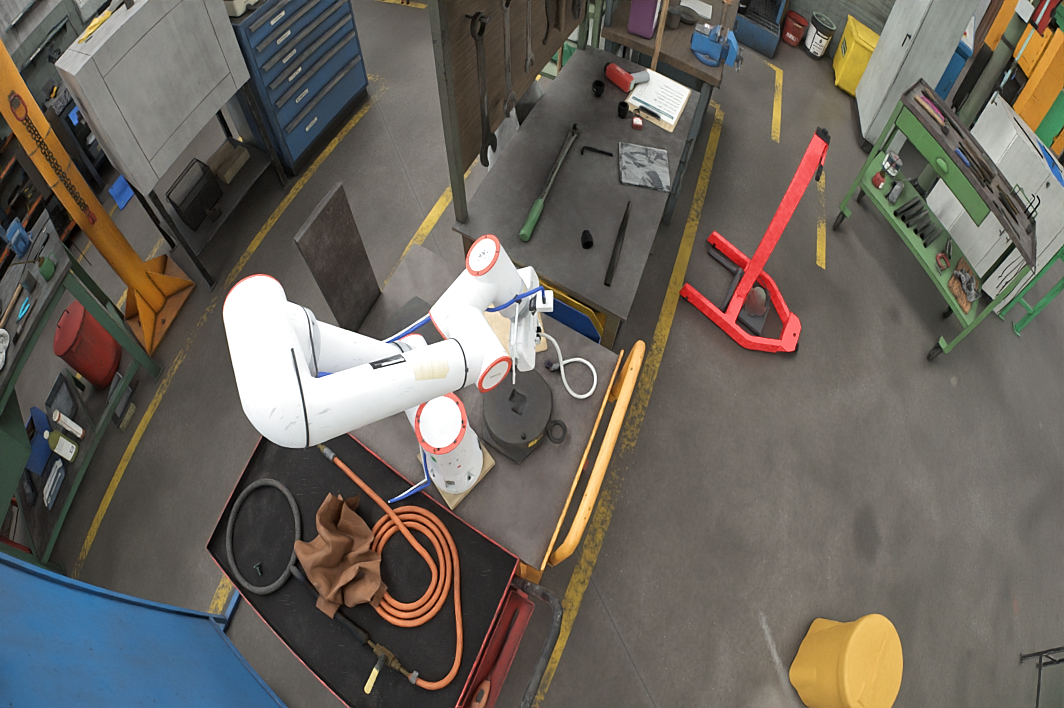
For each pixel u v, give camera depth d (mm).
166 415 1850
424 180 2574
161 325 2061
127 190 2606
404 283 1292
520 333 922
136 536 1558
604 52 1760
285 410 513
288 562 945
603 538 1755
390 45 3296
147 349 1948
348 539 960
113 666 649
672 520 1790
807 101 3294
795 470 1887
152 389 1905
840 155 2994
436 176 2590
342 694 828
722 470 1887
